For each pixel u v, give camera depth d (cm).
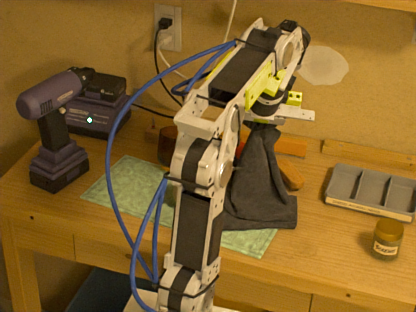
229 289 143.9
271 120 129.5
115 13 171.2
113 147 164.5
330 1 153.4
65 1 173.7
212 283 112.5
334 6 153.7
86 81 145.8
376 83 160.4
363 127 167.5
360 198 151.4
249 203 144.0
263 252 135.4
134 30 172.2
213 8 162.7
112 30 174.0
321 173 159.4
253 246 136.6
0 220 153.7
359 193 152.9
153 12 167.9
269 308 143.3
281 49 110.3
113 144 165.6
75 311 193.6
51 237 151.7
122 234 139.0
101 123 165.0
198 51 169.9
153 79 109.1
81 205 145.7
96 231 140.8
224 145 99.6
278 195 148.2
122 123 170.3
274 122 132.6
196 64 172.0
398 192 153.9
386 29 153.0
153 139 165.8
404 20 150.7
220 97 107.1
